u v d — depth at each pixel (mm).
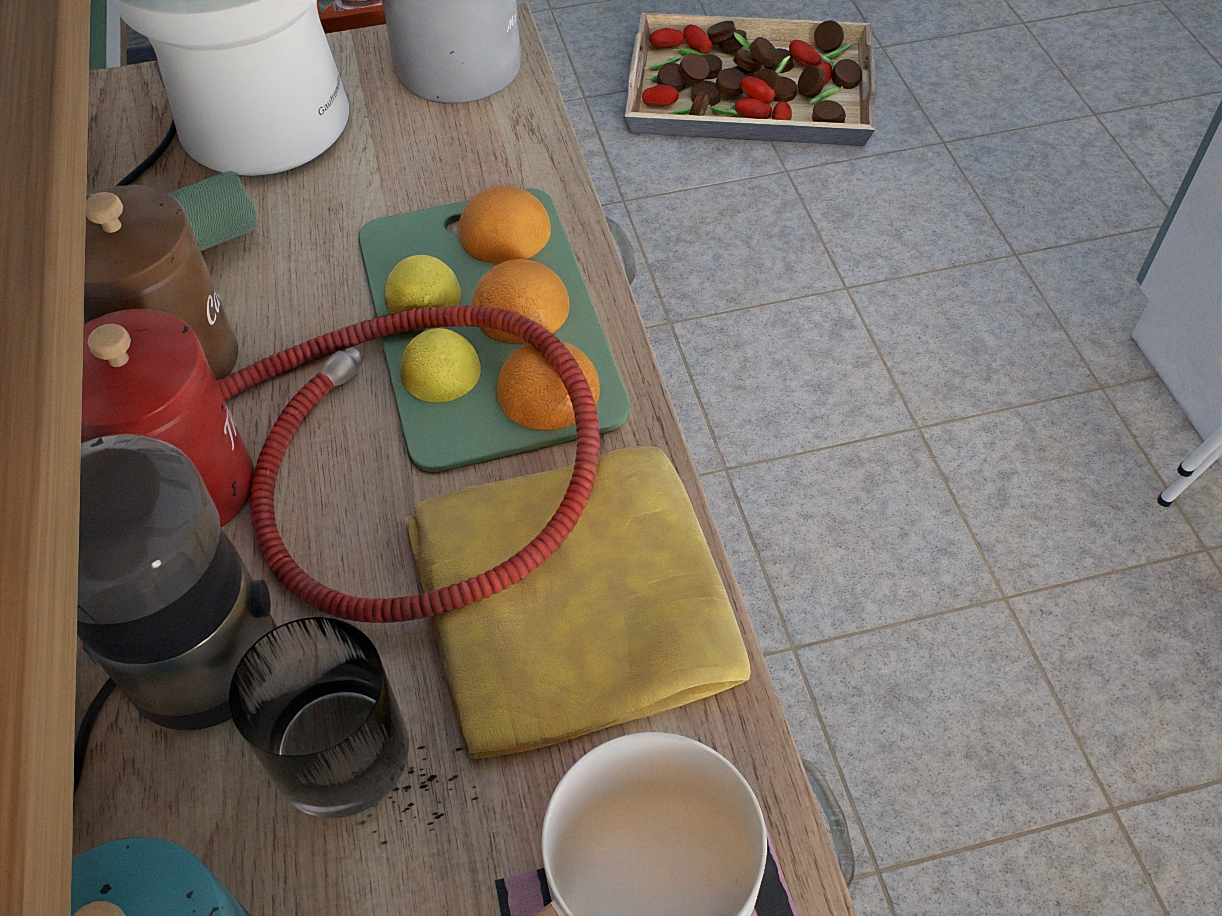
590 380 824
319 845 661
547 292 864
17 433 289
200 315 810
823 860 651
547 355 803
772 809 669
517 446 814
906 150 2376
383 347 872
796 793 674
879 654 1718
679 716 703
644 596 737
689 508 773
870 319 2106
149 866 525
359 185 988
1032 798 1588
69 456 303
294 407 826
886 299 2134
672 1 2696
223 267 933
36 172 347
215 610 630
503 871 651
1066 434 1948
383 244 934
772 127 2360
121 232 765
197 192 905
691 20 2571
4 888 224
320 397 839
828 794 762
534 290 859
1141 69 2517
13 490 279
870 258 2197
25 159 351
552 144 1015
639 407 842
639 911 625
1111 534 1832
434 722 703
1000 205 2276
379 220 951
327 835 664
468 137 1022
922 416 1975
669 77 2465
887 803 1588
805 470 1914
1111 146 2371
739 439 1953
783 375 2033
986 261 2189
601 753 607
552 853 604
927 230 2238
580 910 624
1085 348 2057
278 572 751
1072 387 2006
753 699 708
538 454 819
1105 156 2354
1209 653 1709
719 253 2212
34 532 273
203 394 714
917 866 1538
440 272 876
